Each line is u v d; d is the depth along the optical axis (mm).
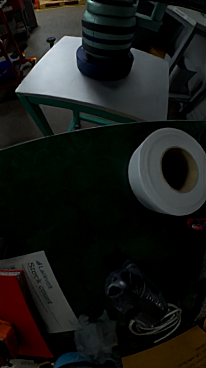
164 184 181
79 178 226
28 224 209
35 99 309
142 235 222
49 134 547
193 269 220
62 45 318
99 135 240
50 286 196
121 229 221
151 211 229
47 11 1473
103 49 220
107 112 309
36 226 209
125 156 238
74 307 193
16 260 197
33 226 209
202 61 716
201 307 198
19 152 223
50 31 1307
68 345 174
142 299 123
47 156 227
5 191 212
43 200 216
